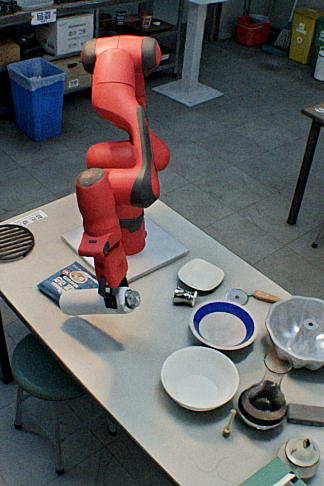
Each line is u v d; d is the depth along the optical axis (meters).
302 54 5.686
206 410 1.370
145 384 1.478
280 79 5.299
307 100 4.954
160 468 1.286
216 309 1.648
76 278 1.728
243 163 3.940
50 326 1.610
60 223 1.995
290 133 4.385
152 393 1.456
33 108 3.769
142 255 1.867
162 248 1.904
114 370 1.506
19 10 3.747
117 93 1.364
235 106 4.692
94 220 1.312
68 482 1.994
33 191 3.464
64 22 3.938
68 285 1.700
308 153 3.090
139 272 1.800
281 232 3.337
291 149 4.173
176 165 3.840
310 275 3.048
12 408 2.230
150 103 4.596
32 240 1.877
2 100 4.104
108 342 1.583
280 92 5.036
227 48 5.884
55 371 1.832
